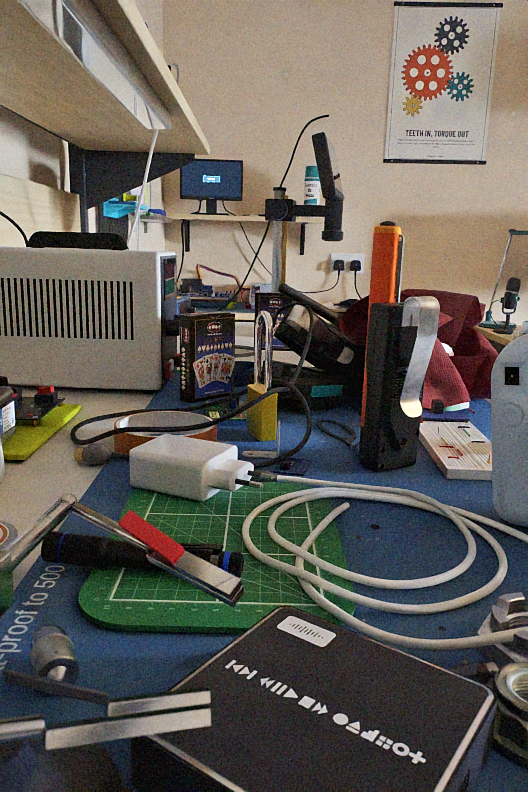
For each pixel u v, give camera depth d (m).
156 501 0.422
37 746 0.198
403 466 0.510
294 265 2.858
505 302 2.581
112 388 0.733
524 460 0.389
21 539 0.193
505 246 2.837
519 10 2.629
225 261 2.855
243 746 0.195
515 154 2.752
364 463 0.506
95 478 0.471
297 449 0.520
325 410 0.685
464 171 2.767
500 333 2.588
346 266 2.850
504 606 0.288
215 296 2.539
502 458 0.398
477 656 0.278
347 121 2.724
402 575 0.344
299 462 0.512
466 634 0.293
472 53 2.661
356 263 2.821
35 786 0.183
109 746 0.223
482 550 0.376
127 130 1.106
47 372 0.730
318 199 2.680
